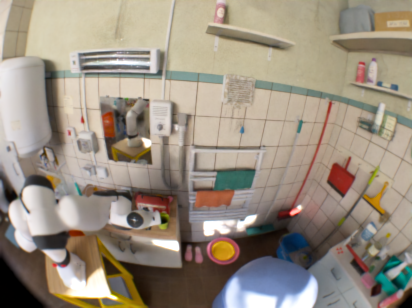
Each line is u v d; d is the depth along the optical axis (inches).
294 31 34.64
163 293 26.49
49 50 22.76
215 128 38.44
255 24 32.63
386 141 26.07
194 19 29.98
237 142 40.83
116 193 18.45
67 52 24.93
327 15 34.60
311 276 13.72
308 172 47.39
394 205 18.43
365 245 20.05
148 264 34.51
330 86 41.74
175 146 37.91
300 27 34.56
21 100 14.30
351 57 38.38
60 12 20.41
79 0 21.34
